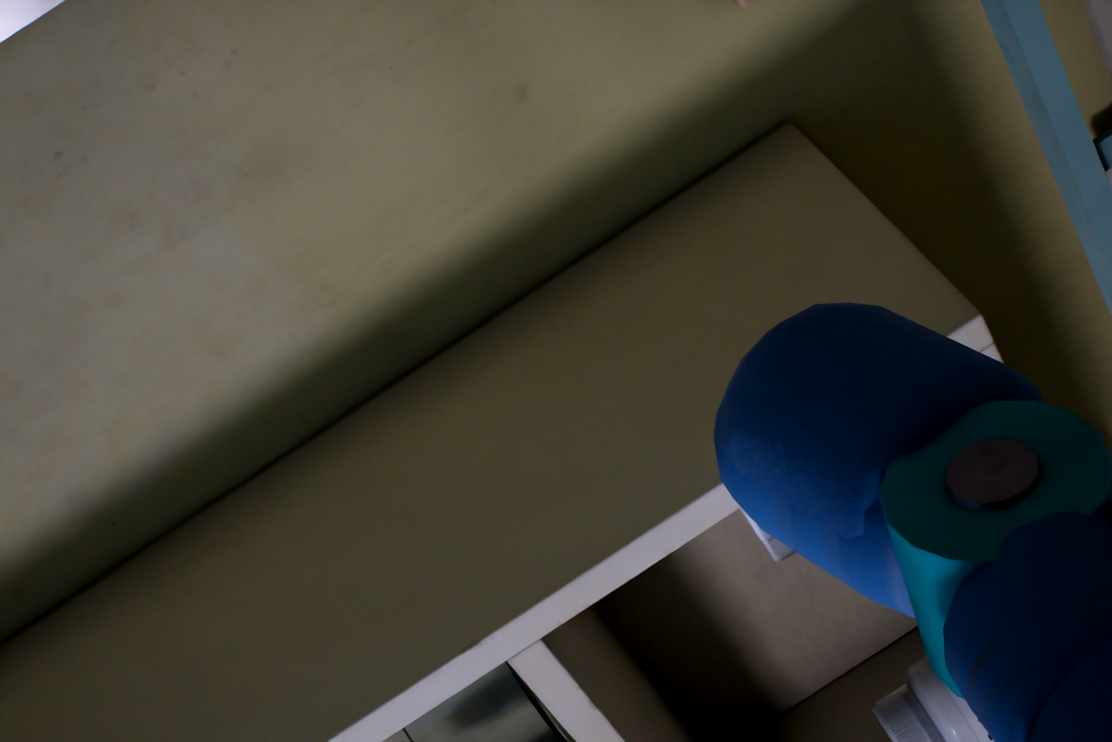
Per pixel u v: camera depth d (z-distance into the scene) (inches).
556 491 27.79
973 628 3.90
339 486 30.58
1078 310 36.17
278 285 30.33
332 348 31.31
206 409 31.20
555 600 26.38
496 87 29.59
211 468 31.88
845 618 38.58
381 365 31.81
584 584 26.39
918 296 26.81
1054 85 16.68
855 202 29.01
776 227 29.57
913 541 4.04
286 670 28.03
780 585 37.45
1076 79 33.09
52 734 29.80
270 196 29.40
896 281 27.27
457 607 27.11
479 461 29.20
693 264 29.97
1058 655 3.68
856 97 31.84
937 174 33.28
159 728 28.57
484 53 29.20
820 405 4.44
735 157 31.59
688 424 27.36
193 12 27.37
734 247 29.75
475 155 30.15
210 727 27.99
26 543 31.54
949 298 26.46
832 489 4.37
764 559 36.91
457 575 27.59
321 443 31.68
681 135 31.16
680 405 27.75
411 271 30.97
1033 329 36.07
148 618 30.68
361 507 29.89
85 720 29.63
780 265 28.86
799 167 30.36
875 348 4.48
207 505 32.27
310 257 30.23
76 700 30.11
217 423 31.42
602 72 30.04
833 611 38.35
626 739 28.68
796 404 4.50
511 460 28.83
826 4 30.65
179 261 29.53
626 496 26.95
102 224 28.77
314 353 31.26
